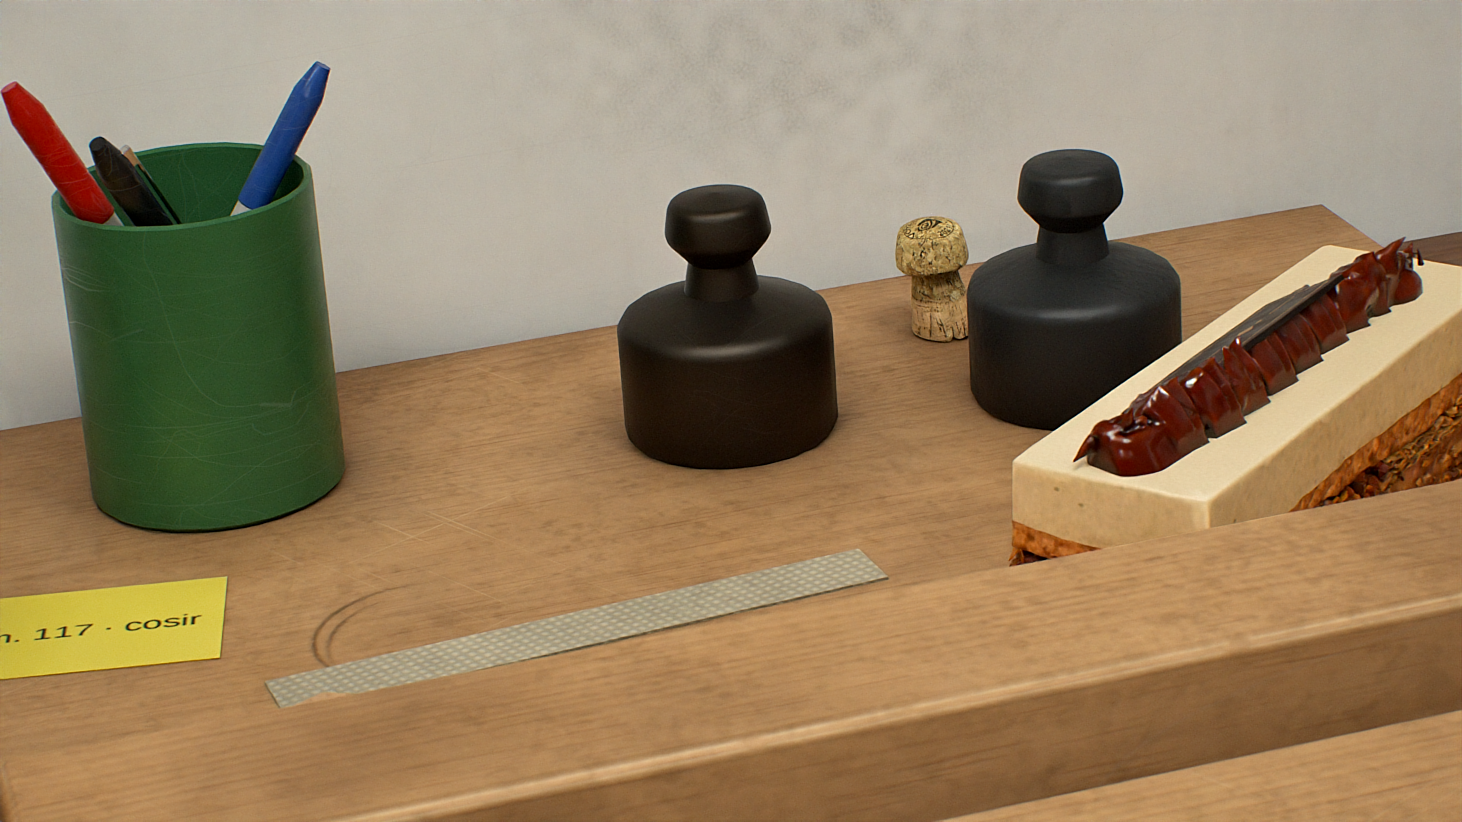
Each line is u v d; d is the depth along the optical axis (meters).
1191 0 1.310
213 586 1.092
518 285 1.272
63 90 1.201
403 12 1.226
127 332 1.107
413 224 1.253
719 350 1.134
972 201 1.312
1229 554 0.834
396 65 1.231
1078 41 1.303
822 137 1.287
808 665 0.797
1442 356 1.052
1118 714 0.791
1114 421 0.971
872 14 1.276
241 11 1.209
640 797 0.763
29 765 0.777
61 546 1.128
